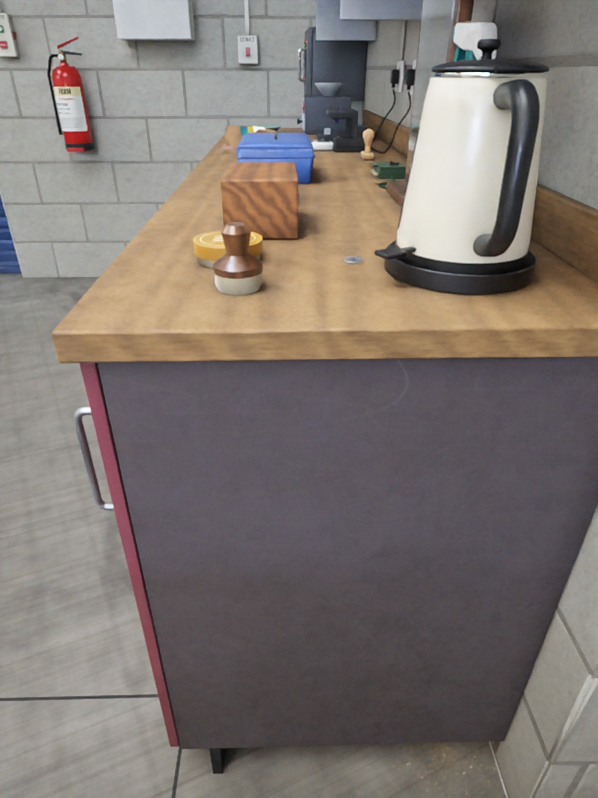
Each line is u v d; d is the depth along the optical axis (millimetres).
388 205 1003
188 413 580
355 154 1623
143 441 598
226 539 680
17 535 1511
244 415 583
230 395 569
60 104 2755
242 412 581
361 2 1275
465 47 713
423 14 947
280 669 830
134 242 786
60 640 1232
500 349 537
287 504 652
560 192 753
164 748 1035
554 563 719
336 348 532
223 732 923
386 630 786
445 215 581
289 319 541
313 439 602
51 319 2829
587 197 687
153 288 619
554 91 766
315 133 2138
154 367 549
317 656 815
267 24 2734
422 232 605
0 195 3247
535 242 785
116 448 602
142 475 623
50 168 3062
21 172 3069
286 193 762
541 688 830
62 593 1343
